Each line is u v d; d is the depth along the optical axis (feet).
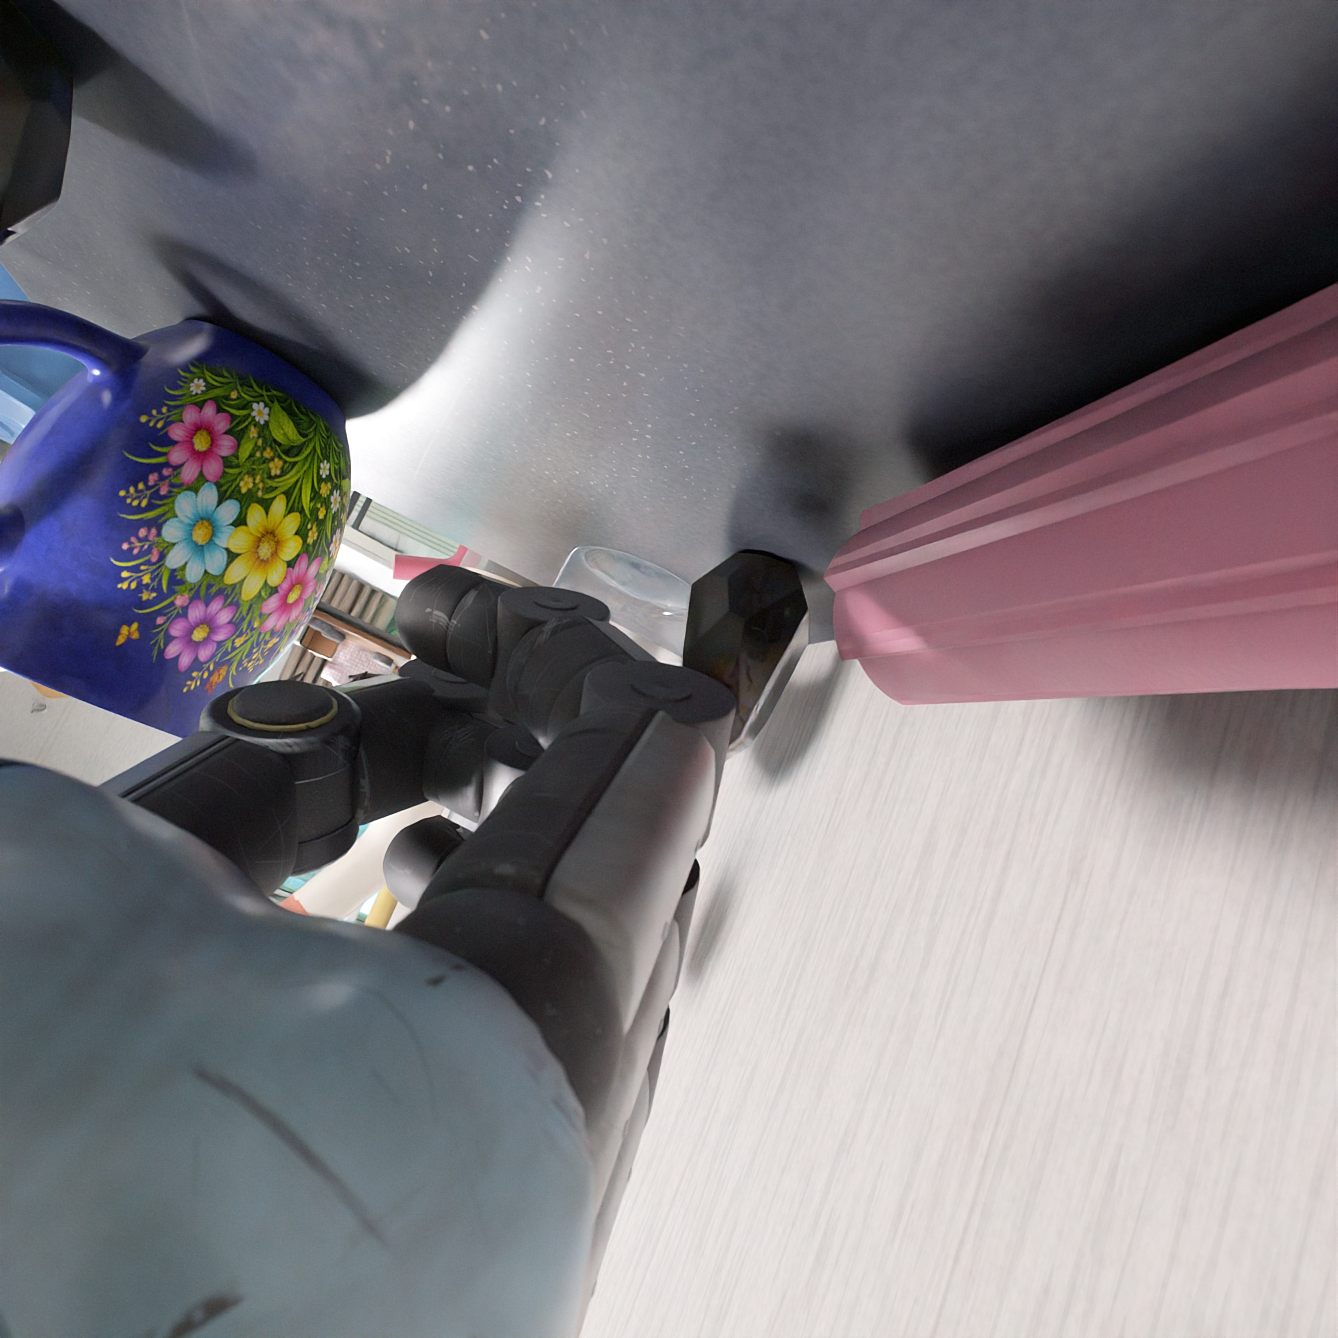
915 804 0.879
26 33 0.536
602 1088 0.237
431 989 0.195
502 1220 0.180
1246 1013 0.507
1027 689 0.483
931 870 0.813
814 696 1.186
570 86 0.420
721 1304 0.803
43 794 0.224
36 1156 0.165
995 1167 0.610
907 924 0.809
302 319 0.804
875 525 0.600
